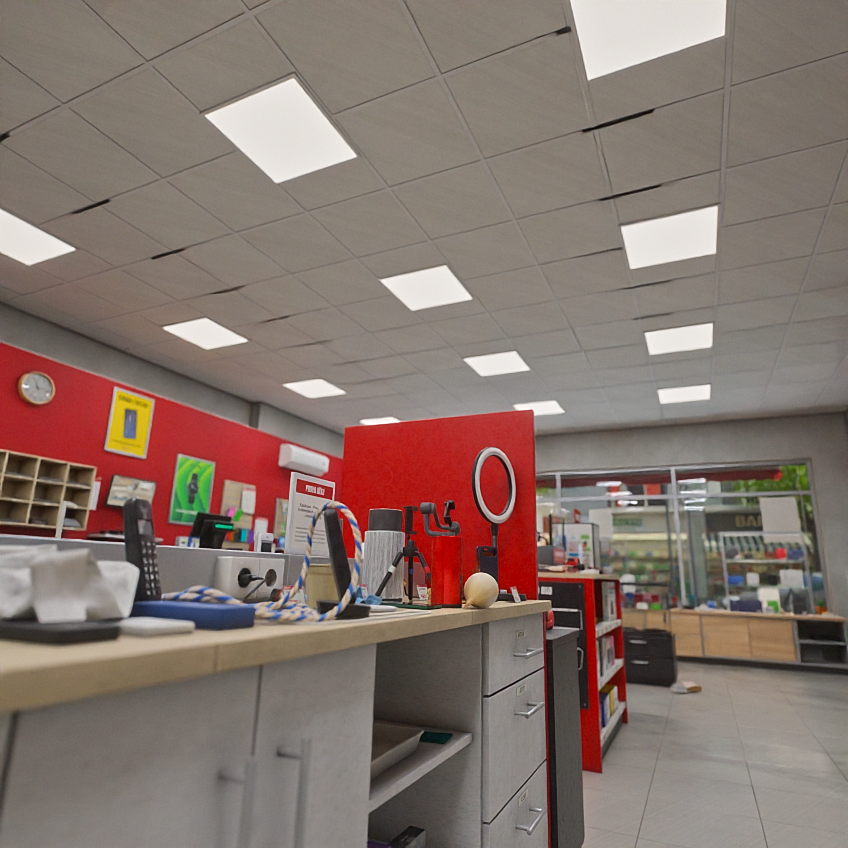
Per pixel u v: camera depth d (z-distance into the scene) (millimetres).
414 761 1102
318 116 2858
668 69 2553
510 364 6128
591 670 3070
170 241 4016
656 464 8308
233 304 4947
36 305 5075
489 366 6204
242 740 624
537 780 1619
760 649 6770
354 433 2350
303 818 639
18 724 425
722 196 3380
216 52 2534
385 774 1026
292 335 5564
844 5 2250
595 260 4102
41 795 435
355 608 891
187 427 6400
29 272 4503
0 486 4392
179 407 6322
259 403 7759
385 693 1425
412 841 1060
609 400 7304
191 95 2768
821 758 3297
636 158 3099
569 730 1932
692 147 3010
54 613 566
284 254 4140
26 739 428
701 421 8138
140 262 4301
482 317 5060
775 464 7732
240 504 7019
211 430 6719
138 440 5808
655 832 2266
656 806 2527
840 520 7209
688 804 2560
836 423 7478
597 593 4251
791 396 6945
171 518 6094
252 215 3695
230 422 7009
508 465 1962
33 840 427
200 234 3922
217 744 592
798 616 6637
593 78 2597
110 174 3345
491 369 6292
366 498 2250
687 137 2943
